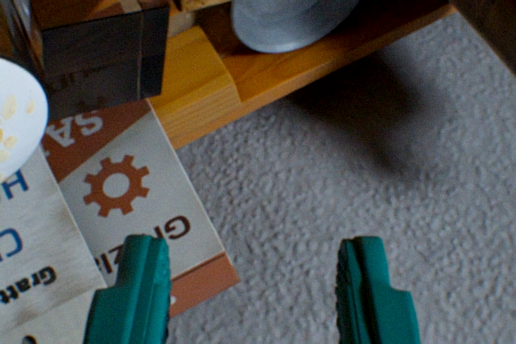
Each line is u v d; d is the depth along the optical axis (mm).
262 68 540
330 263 509
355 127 560
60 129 409
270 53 545
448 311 482
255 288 508
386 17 546
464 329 474
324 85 583
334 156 550
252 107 537
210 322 501
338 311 200
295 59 539
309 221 526
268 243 523
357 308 171
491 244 500
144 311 170
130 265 184
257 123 575
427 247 507
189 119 487
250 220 535
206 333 497
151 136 398
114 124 405
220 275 378
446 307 484
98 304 171
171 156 390
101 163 394
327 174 543
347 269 185
